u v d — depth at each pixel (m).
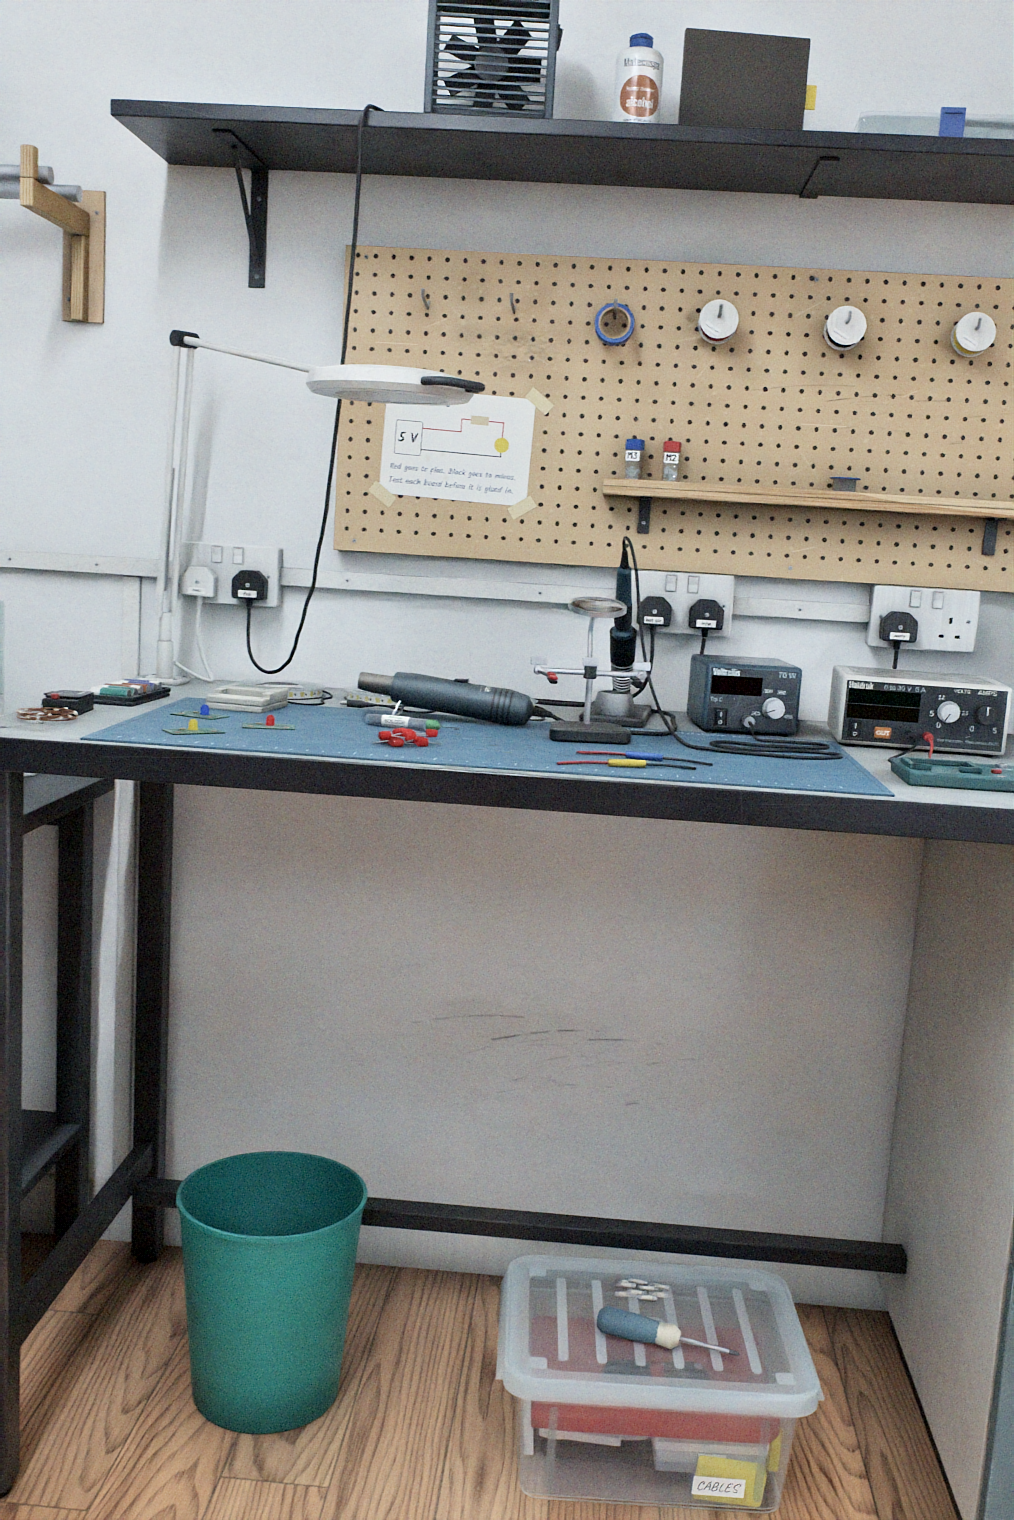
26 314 2.036
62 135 1.994
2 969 1.532
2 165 1.828
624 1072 2.151
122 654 2.092
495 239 1.977
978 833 1.409
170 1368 1.910
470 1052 2.163
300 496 2.050
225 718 1.673
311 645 2.082
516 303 1.959
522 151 1.804
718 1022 2.129
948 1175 1.778
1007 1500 1.544
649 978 2.126
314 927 2.149
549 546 2.008
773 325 1.941
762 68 1.787
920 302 1.924
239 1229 1.936
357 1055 2.176
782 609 2.011
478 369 1.976
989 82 1.903
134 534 2.075
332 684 2.089
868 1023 2.114
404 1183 2.203
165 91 1.976
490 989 2.145
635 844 2.096
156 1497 1.659
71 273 1.994
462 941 2.137
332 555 2.060
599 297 1.951
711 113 1.792
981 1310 1.598
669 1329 1.717
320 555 2.061
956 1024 1.790
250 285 2.005
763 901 2.096
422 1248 2.202
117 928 2.158
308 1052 2.180
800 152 1.731
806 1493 1.736
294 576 2.050
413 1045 2.167
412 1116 2.185
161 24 1.963
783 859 2.085
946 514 1.913
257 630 2.084
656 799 1.426
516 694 1.744
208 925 2.160
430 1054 2.168
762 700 1.821
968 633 1.976
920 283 1.920
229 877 2.146
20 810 1.534
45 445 2.063
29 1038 2.208
